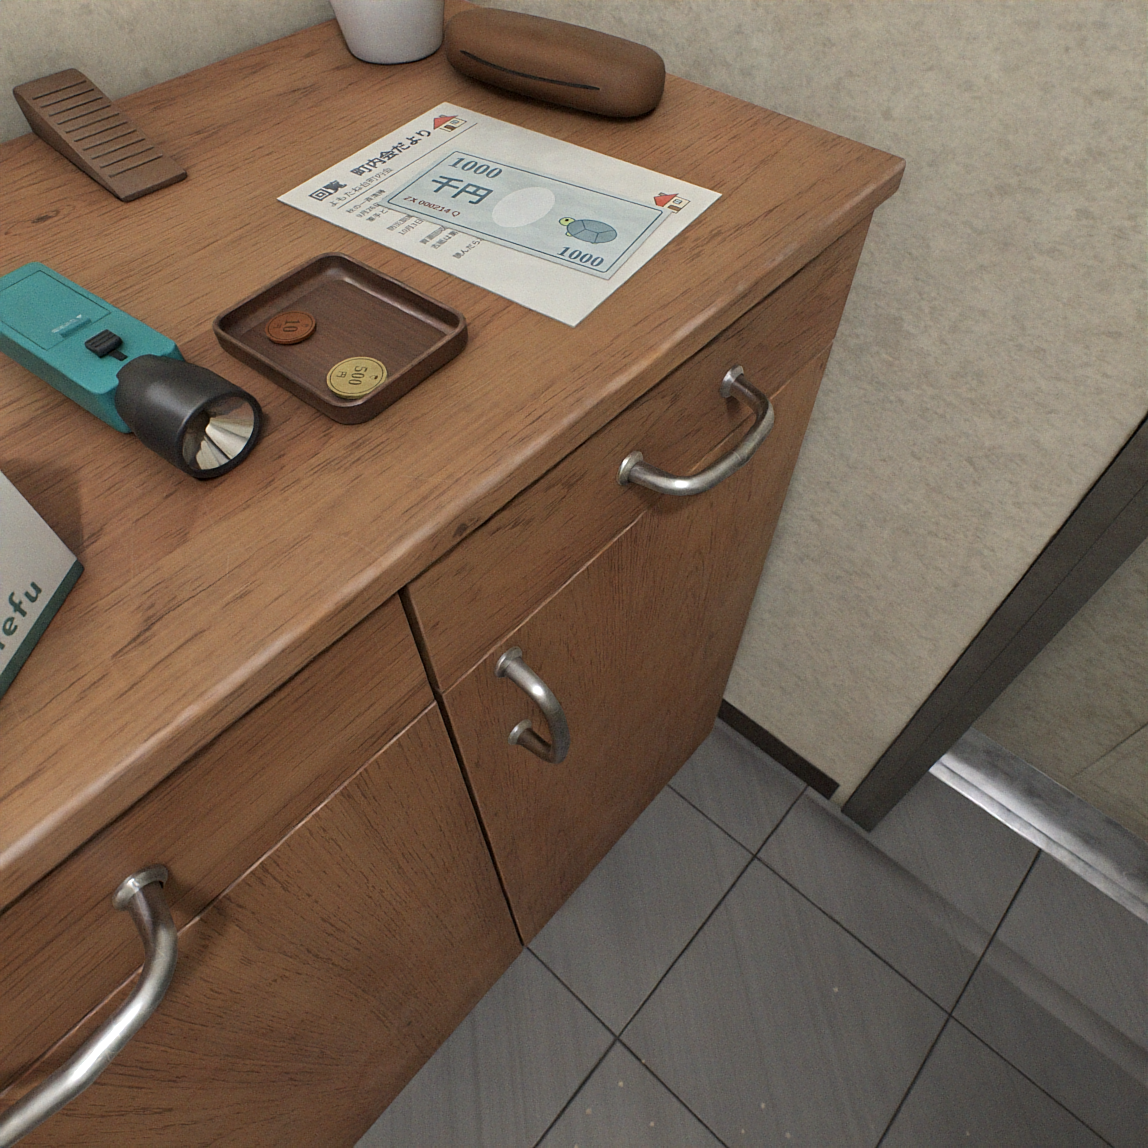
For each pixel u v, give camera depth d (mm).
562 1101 941
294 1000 488
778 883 1088
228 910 364
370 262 411
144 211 443
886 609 816
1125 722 895
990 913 1062
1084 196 467
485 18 502
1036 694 964
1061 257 496
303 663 290
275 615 282
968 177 504
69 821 243
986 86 466
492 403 347
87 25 500
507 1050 972
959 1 448
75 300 343
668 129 495
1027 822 1131
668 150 479
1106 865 1069
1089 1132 917
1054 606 660
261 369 350
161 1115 432
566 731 459
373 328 373
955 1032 980
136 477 322
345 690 337
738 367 464
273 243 422
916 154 517
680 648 735
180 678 267
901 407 649
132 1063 375
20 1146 339
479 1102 940
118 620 281
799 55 529
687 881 1090
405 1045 777
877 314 611
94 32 504
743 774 1181
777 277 422
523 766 576
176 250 419
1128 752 917
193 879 328
